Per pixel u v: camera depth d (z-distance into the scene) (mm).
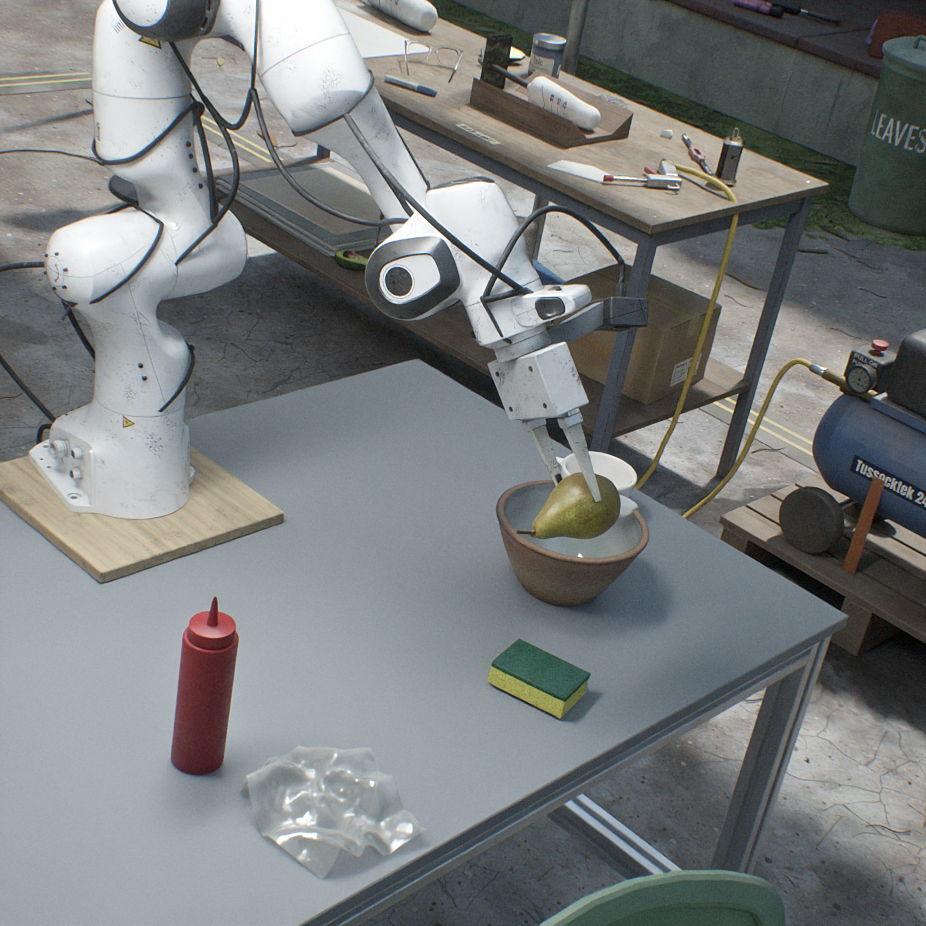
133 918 1494
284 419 2376
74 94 5860
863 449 3440
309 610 1963
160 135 1835
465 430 2444
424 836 1651
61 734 1695
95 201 5024
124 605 1909
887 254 5865
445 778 1734
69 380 3993
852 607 3474
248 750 1721
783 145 6838
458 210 1708
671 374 3808
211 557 2028
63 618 1868
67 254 1837
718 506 3995
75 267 1835
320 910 1540
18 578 1922
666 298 3843
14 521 2025
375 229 4357
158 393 1978
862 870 2906
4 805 1593
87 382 3999
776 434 4391
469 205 1705
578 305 1709
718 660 2019
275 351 4331
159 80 1815
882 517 3739
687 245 5603
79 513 2033
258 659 1861
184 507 2086
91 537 1990
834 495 3842
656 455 3809
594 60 7557
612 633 2031
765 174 3750
